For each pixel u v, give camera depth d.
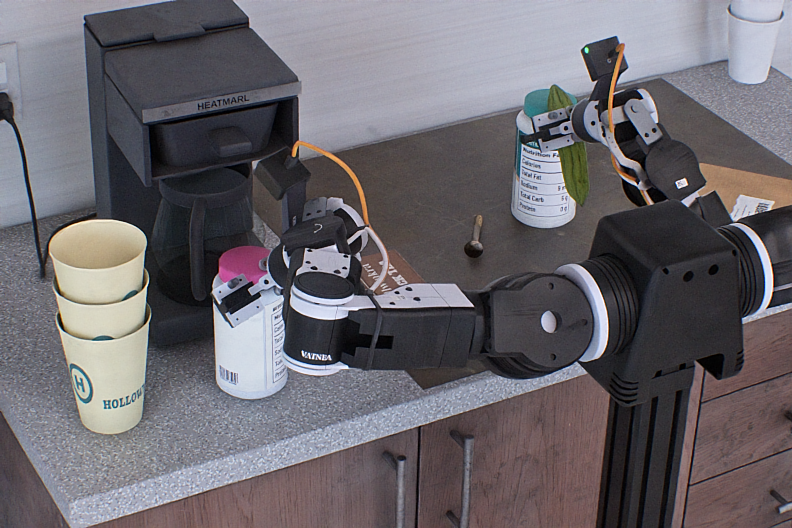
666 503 1.942
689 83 2.841
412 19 2.587
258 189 2.515
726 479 2.526
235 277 1.957
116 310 1.926
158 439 2.020
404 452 2.184
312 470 2.124
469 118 2.727
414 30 2.599
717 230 1.832
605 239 1.795
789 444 2.561
